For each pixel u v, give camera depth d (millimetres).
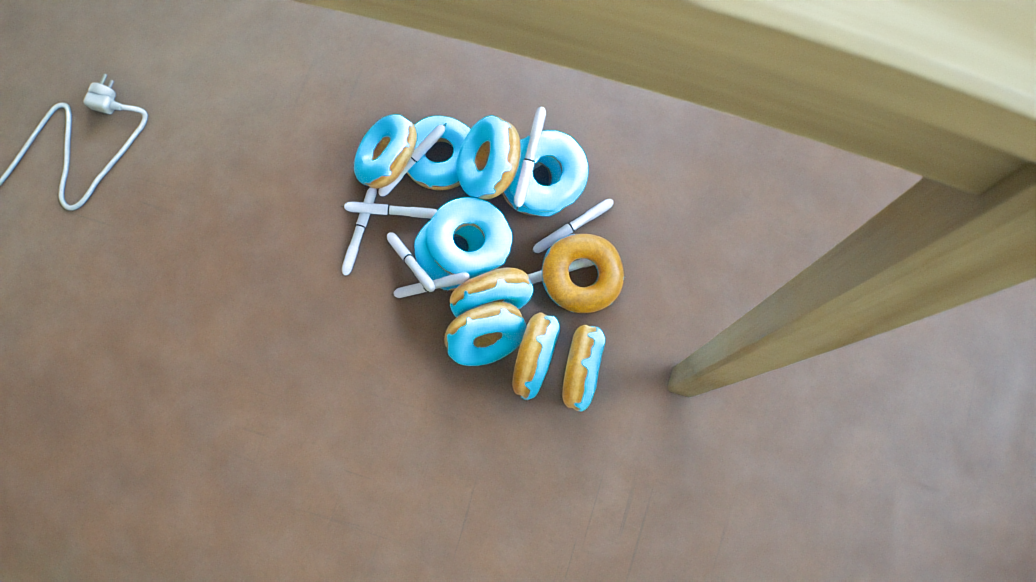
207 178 969
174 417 903
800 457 888
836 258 420
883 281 349
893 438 891
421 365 915
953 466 882
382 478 887
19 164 978
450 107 987
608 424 899
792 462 886
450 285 875
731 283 934
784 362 572
